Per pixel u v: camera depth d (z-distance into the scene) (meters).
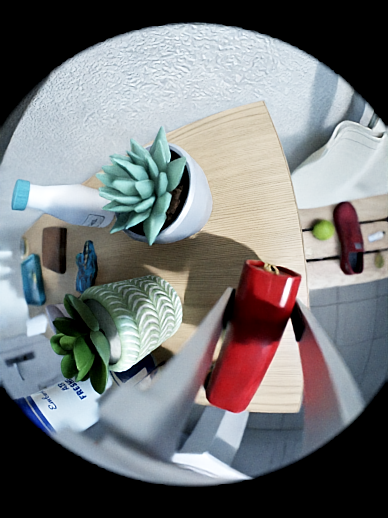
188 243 0.180
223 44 0.078
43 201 0.143
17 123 0.096
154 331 0.138
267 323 0.075
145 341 0.126
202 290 0.175
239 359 0.081
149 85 0.125
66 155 0.200
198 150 0.173
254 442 0.859
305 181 0.253
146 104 0.151
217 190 0.165
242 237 0.157
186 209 0.113
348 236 0.424
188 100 0.154
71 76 0.080
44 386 0.721
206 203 0.132
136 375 0.170
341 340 0.803
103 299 0.121
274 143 0.139
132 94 0.132
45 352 0.828
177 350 0.190
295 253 0.137
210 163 0.167
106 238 0.237
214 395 0.087
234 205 0.159
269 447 0.754
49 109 0.108
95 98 0.122
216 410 0.402
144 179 0.101
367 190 0.239
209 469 0.184
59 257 0.279
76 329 0.101
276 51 0.075
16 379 0.547
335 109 0.138
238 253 0.159
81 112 0.135
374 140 0.097
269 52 0.079
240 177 0.155
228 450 0.265
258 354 0.077
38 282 0.344
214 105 0.164
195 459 0.196
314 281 0.532
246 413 0.410
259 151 0.146
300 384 0.131
